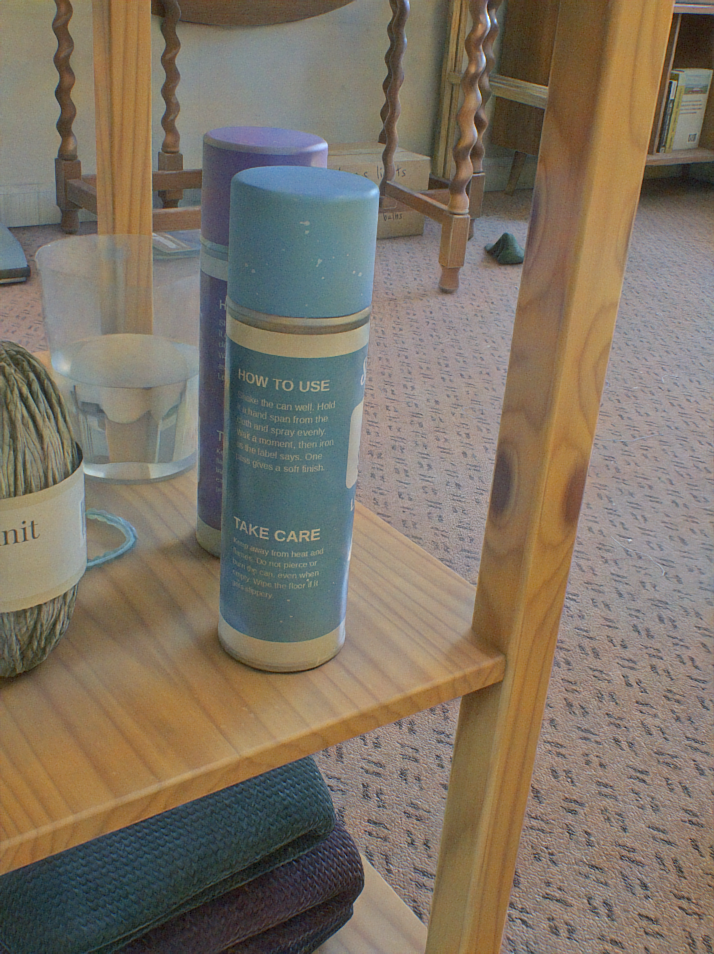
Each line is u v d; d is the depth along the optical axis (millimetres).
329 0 2496
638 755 933
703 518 1339
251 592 459
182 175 2407
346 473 445
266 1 2412
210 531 553
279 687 466
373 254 416
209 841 550
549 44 2717
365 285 415
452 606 532
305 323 406
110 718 440
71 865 542
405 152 2493
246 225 398
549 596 493
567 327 429
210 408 525
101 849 550
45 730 431
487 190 3024
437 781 886
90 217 2413
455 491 1356
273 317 406
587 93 396
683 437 1562
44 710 441
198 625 502
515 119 2862
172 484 626
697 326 2043
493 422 1561
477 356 1806
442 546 1231
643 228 2749
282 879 585
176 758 422
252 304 408
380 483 1361
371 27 2636
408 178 2438
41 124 2289
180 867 540
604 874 809
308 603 461
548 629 503
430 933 600
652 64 398
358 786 874
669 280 2321
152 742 429
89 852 549
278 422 423
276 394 418
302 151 472
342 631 488
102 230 782
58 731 431
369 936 645
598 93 392
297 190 391
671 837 848
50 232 2308
